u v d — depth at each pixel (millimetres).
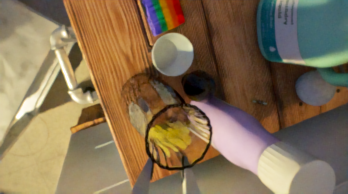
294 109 535
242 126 332
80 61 1254
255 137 313
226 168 517
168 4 403
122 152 453
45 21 553
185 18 440
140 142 458
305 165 246
